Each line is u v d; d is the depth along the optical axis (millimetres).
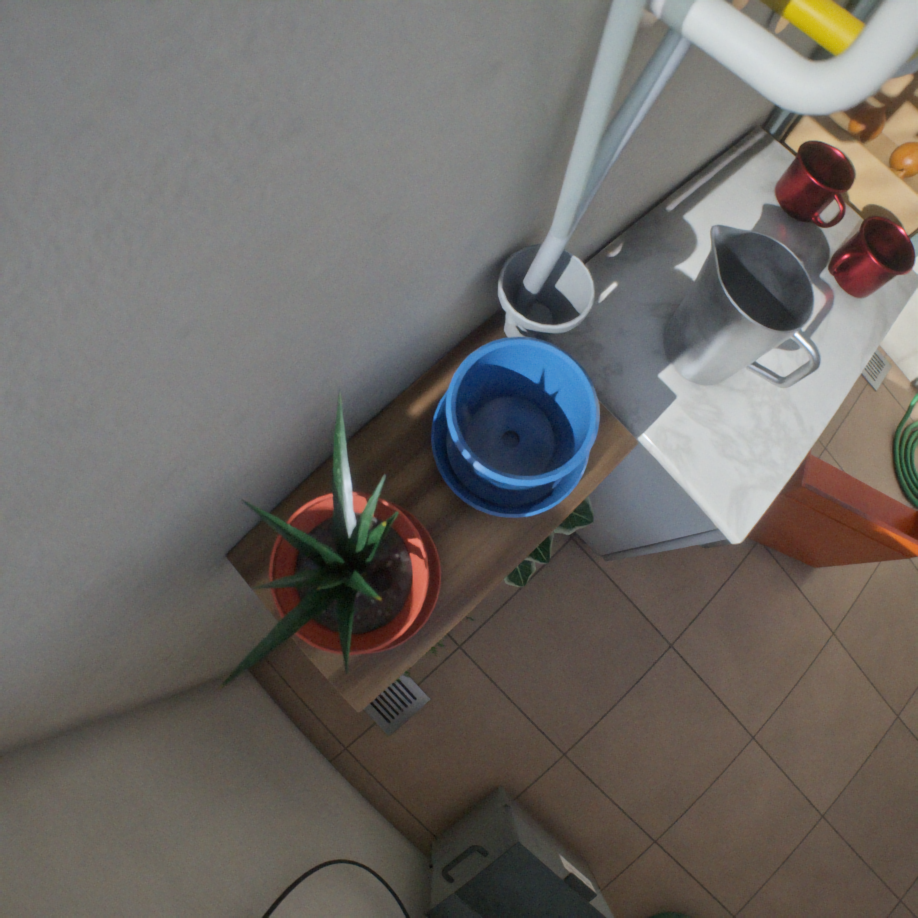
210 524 404
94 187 132
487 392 468
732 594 1116
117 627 401
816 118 652
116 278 167
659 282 595
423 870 942
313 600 359
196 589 489
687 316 500
